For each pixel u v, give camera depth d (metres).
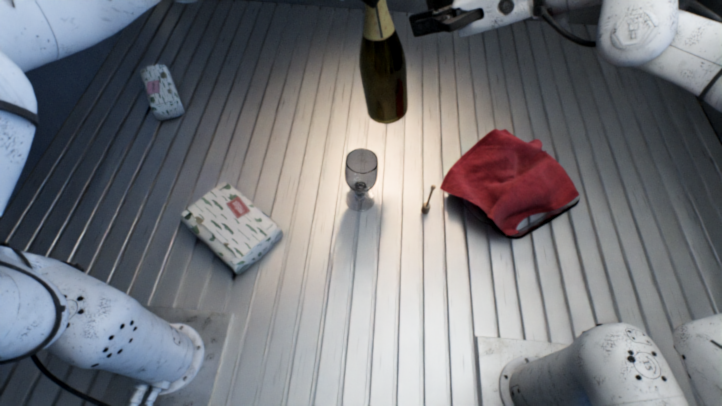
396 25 1.306
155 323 0.586
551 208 0.908
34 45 0.268
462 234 0.895
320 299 0.807
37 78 0.956
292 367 0.737
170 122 1.054
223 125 1.053
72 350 0.453
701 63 0.477
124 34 1.243
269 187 0.951
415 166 0.996
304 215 0.911
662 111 1.119
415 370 0.739
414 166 0.995
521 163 0.932
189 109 1.081
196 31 1.262
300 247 0.868
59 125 1.031
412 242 0.881
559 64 1.218
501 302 0.813
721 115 1.070
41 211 0.901
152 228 0.884
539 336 0.778
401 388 0.722
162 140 1.020
